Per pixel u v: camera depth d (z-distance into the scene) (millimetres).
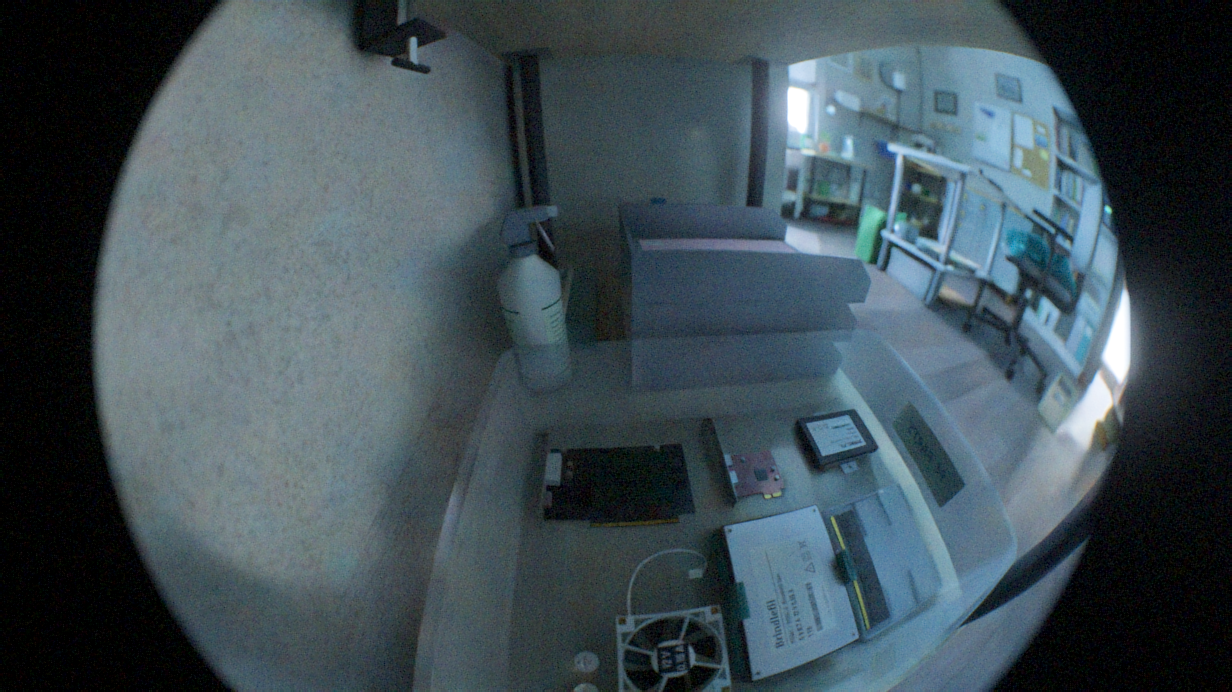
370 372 230
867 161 2087
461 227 425
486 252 530
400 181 262
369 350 231
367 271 227
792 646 133
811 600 161
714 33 334
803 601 163
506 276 345
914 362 702
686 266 320
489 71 449
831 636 129
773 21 242
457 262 417
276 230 119
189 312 55
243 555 59
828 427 321
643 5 255
